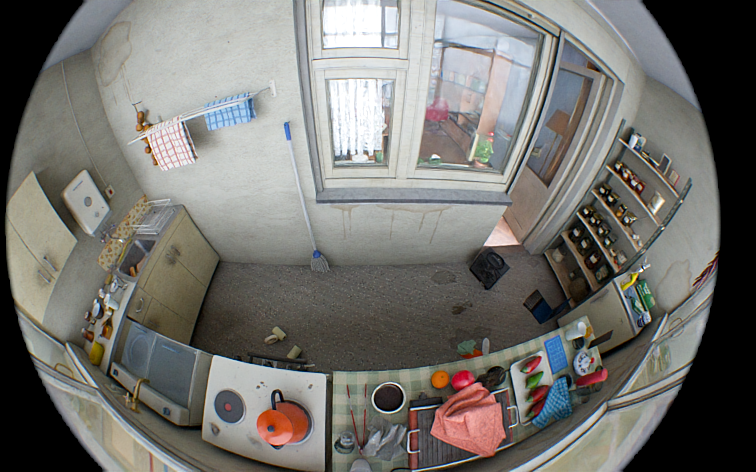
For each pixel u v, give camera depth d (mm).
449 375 613
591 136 967
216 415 445
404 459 391
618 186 963
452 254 1895
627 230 796
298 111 934
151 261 968
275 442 347
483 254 1695
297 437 401
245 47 646
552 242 1782
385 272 1926
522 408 446
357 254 1847
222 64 682
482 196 1382
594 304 936
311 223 1543
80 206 454
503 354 638
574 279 1475
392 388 586
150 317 862
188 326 1250
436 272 1915
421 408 483
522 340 1337
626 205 846
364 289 1800
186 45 539
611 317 716
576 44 478
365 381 617
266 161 1138
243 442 392
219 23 514
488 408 419
